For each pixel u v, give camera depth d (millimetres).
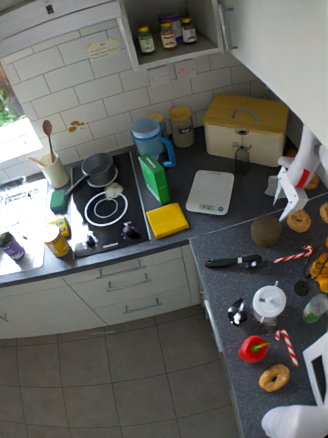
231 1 712
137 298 1433
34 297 1290
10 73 1138
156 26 1096
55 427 1293
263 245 952
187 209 1131
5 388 1529
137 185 1294
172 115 1302
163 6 1038
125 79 1257
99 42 1121
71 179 1418
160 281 1342
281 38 551
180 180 1265
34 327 1557
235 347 759
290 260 902
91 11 655
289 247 935
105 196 1291
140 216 1175
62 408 1409
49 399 1464
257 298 777
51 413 1381
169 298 1496
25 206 1269
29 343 1785
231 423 1143
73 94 1265
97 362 1628
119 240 1118
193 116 1443
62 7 633
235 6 704
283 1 463
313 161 707
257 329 778
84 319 1537
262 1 549
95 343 1722
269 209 1062
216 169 1262
